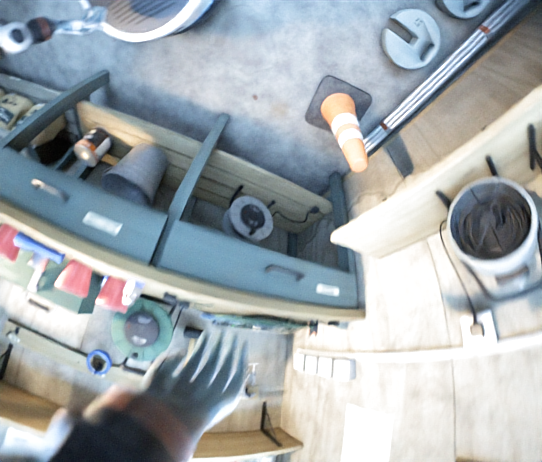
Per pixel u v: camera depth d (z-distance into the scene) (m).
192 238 0.516
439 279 0.473
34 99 0.592
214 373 0.181
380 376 0.499
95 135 0.688
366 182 0.954
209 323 0.913
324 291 0.648
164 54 0.640
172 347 0.763
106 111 0.650
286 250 1.397
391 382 0.453
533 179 0.258
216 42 0.613
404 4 0.385
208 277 0.487
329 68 0.675
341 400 0.570
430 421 0.279
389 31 0.459
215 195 1.121
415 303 0.519
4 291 0.409
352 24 0.504
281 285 0.581
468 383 0.259
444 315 0.413
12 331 0.349
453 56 0.451
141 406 0.057
